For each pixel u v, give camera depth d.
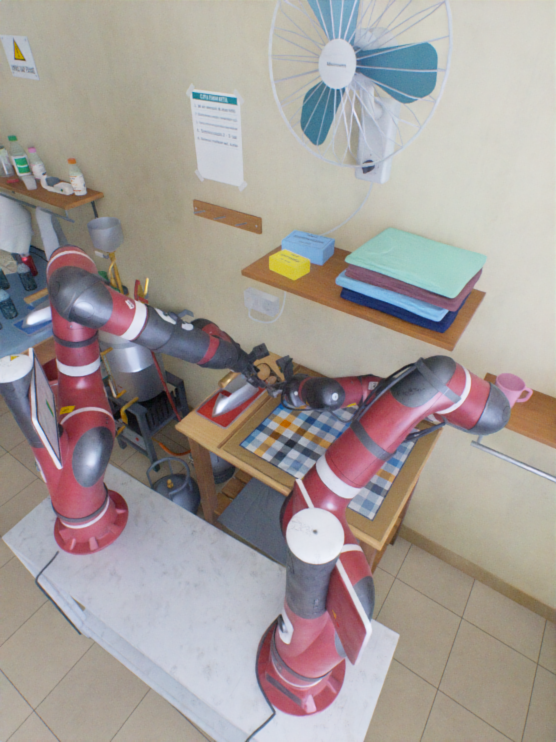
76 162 1.961
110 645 1.602
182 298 2.058
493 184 1.062
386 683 1.634
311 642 0.789
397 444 0.830
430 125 1.071
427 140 1.093
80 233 2.266
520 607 1.843
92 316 0.875
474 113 1.005
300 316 1.682
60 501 1.096
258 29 1.181
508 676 1.653
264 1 1.133
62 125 1.877
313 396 1.160
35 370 0.970
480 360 1.342
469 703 1.588
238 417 1.580
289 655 0.835
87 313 0.867
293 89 1.217
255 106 1.311
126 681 1.630
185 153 1.568
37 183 2.056
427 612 1.827
